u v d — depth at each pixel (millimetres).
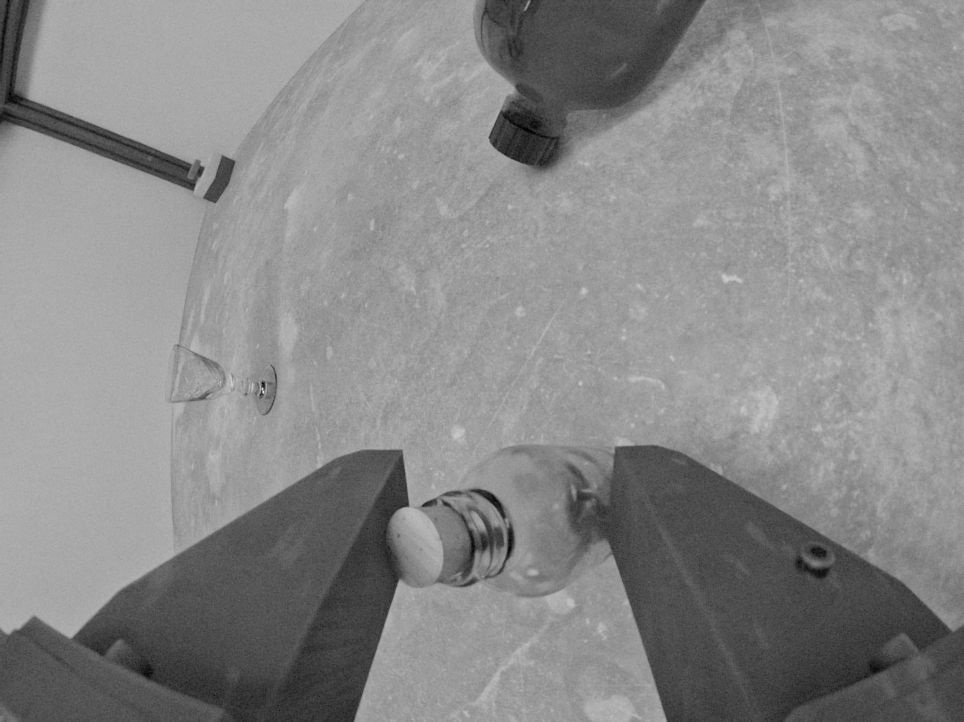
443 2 308
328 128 376
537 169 197
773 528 54
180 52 433
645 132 164
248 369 366
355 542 59
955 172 79
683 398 138
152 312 582
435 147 251
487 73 238
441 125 254
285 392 307
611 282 163
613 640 132
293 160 418
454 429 197
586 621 141
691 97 152
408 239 246
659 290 150
